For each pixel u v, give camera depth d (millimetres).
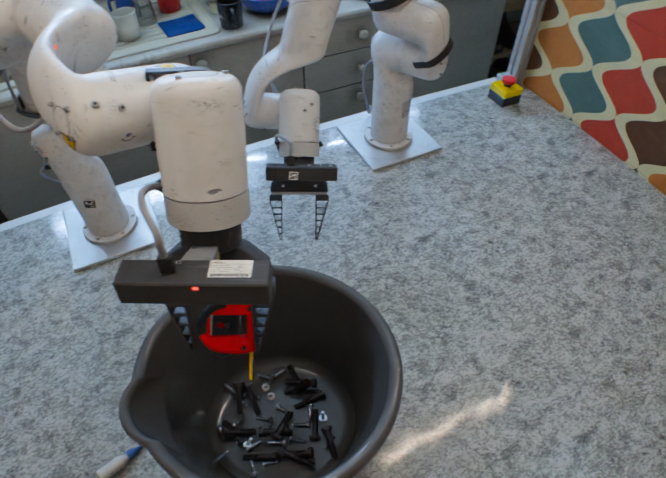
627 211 1126
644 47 1063
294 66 868
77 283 986
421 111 1381
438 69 1032
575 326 921
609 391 830
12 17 483
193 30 1573
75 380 844
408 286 986
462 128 1330
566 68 1304
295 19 819
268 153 1257
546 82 1393
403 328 923
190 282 375
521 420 801
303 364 862
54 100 380
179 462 541
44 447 761
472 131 1322
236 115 387
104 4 1743
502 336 909
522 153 1263
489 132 1320
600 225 1096
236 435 769
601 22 1141
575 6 1190
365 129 1292
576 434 781
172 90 358
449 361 877
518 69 1431
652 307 946
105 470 713
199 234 423
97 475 735
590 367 862
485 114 1376
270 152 1259
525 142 1294
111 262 1024
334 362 817
